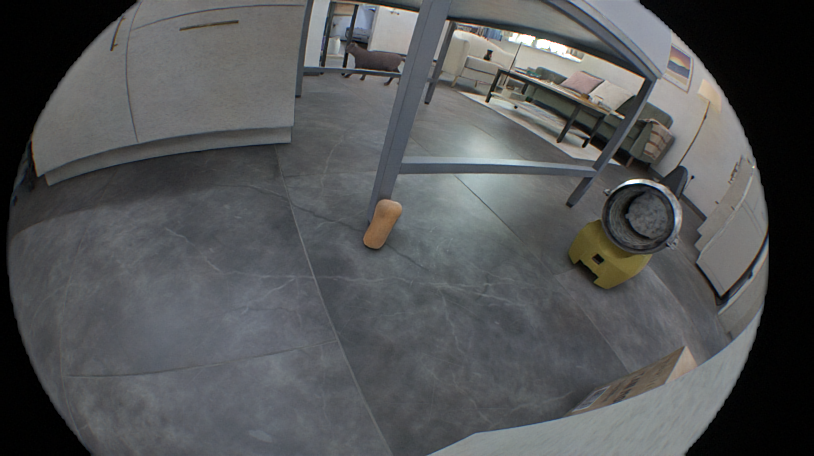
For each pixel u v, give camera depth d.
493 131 1.637
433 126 1.444
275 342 0.461
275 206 0.722
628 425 0.095
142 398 0.317
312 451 0.338
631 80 2.099
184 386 0.360
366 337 0.505
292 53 0.684
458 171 0.660
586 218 1.037
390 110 1.532
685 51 1.013
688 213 1.770
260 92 0.752
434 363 0.488
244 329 0.464
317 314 0.520
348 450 0.349
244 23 0.542
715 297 0.860
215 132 0.849
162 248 0.547
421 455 0.359
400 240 0.714
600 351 0.559
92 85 0.421
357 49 1.878
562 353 0.543
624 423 0.102
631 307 0.694
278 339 0.466
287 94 0.794
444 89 2.469
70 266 0.432
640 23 0.329
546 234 0.874
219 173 0.791
